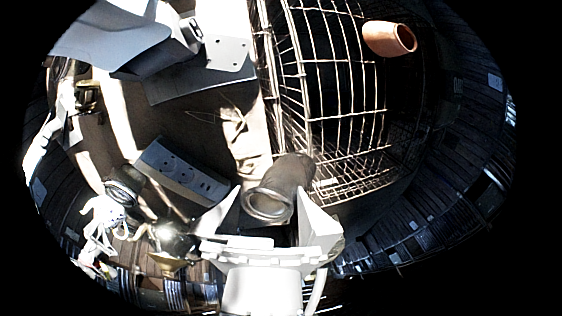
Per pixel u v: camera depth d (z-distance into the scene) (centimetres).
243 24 18.0
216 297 135.7
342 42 81.1
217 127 28.2
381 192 217.7
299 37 79.4
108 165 27.7
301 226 13.0
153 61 8.9
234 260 7.4
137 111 23.0
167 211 37.9
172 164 27.6
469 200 75.9
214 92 24.5
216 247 8.0
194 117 26.3
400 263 178.1
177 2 11.7
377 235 335.5
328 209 206.8
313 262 7.2
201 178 29.7
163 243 26.0
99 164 26.9
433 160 176.0
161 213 41.5
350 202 209.0
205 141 29.3
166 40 6.7
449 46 21.7
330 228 9.4
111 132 23.6
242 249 7.9
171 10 6.0
